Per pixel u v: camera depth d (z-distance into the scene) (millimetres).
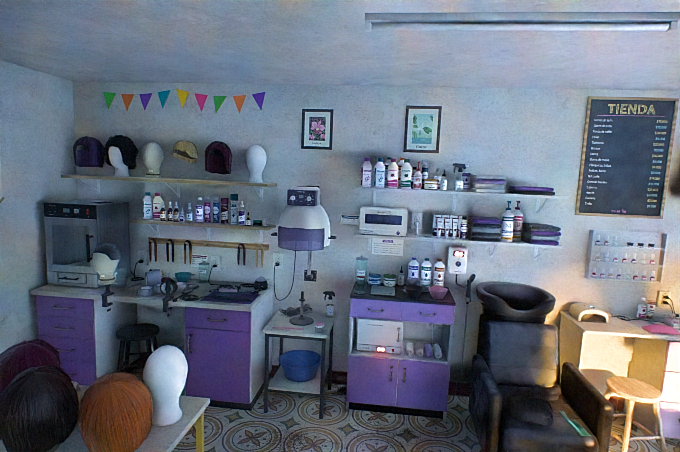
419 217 3181
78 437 1478
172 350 1577
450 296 2987
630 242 3027
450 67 2527
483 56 2274
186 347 2959
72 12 1853
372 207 3166
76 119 3441
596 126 2982
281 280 3405
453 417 3041
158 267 3518
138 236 3504
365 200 3246
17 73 2910
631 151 2975
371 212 3023
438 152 3121
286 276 3396
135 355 3559
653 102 2920
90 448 1267
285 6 1691
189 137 3348
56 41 2308
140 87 3345
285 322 3076
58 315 3047
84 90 3402
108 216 3168
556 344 2670
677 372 2741
